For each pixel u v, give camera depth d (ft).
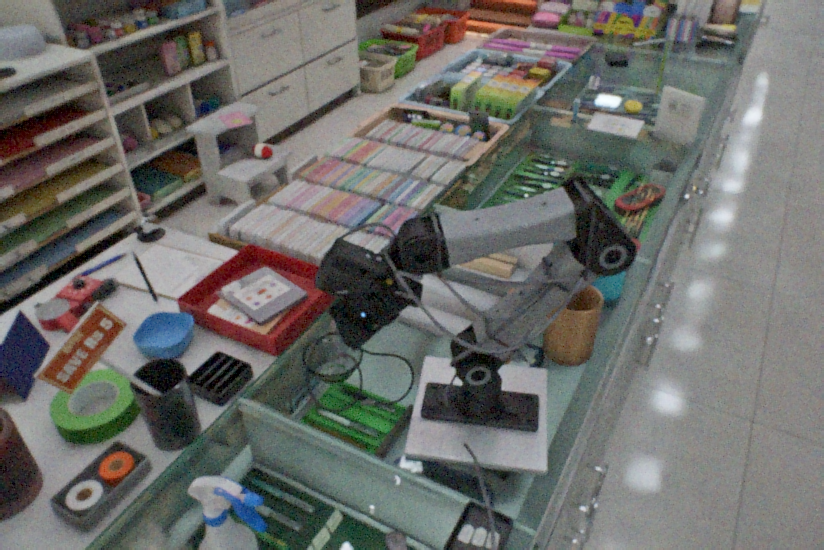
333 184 5.633
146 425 3.406
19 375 3.785
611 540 6.040
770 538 6.036
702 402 7.383
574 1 9.655
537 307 3.006
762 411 7.266
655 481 6.549
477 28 18.431
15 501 3.146
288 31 12.148
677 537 6.056
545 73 7.844
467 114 6.985
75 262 8.991
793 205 10.836
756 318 8.540
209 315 4.157
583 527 6.150
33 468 3.238
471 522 2.998
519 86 7.130
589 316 3.593
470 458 3.244
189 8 9.986
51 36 8.314
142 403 3.262
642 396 7.468
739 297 8.897
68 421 3.493
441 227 2.898
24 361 3.865
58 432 3.566
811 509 6.273
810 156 12.264
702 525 6.151
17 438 3.114
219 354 3.974
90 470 3.317
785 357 7.949
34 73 7.378
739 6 9.634
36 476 3.257
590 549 5.971
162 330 4.224
